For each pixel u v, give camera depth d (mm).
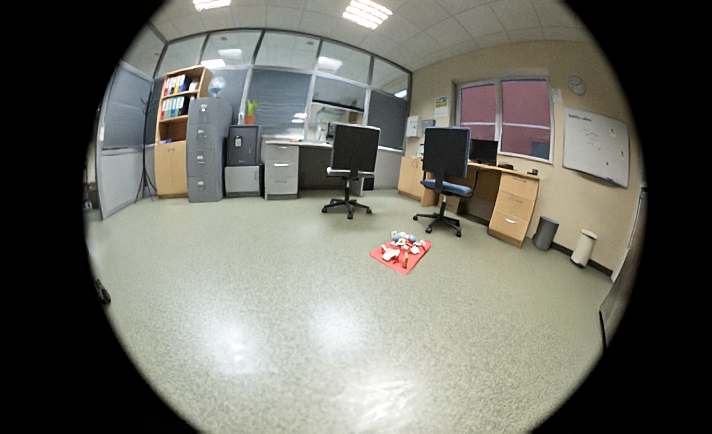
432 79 2542
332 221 1453
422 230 1455
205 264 569
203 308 343
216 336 272
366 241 1161
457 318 510
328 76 2240
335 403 201
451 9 911
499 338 355
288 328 425
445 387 233
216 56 1572
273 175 1745
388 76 3379
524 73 1100
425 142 1327
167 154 1055
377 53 2426
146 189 1036
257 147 1752
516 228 1130
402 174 2961
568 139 778
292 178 1874
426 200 2353
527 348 246
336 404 199
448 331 453
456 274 818
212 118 1190
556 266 711
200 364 142
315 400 200
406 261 857
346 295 642
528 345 256
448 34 1444
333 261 880
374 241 1173
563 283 494
